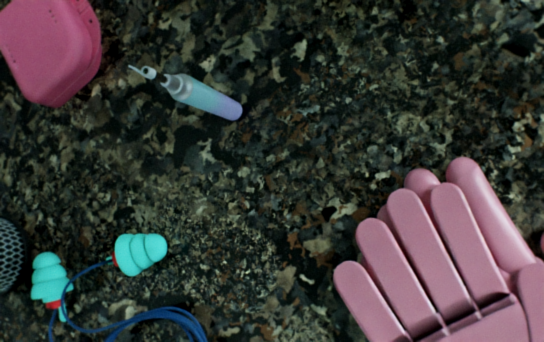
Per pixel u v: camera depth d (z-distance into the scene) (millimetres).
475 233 349
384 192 386
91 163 475
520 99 361
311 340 395
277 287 407
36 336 479
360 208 391
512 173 358
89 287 464
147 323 442
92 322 460
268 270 410
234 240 422
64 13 461
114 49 477
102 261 462
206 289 427
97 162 473
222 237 426
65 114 489
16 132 507
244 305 415
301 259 402
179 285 435
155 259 423
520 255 345
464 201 353
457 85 375
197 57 447
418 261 359
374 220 372
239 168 426
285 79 419
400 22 392
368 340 381
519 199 356
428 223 359
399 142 385
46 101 474
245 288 416
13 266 471
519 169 357
